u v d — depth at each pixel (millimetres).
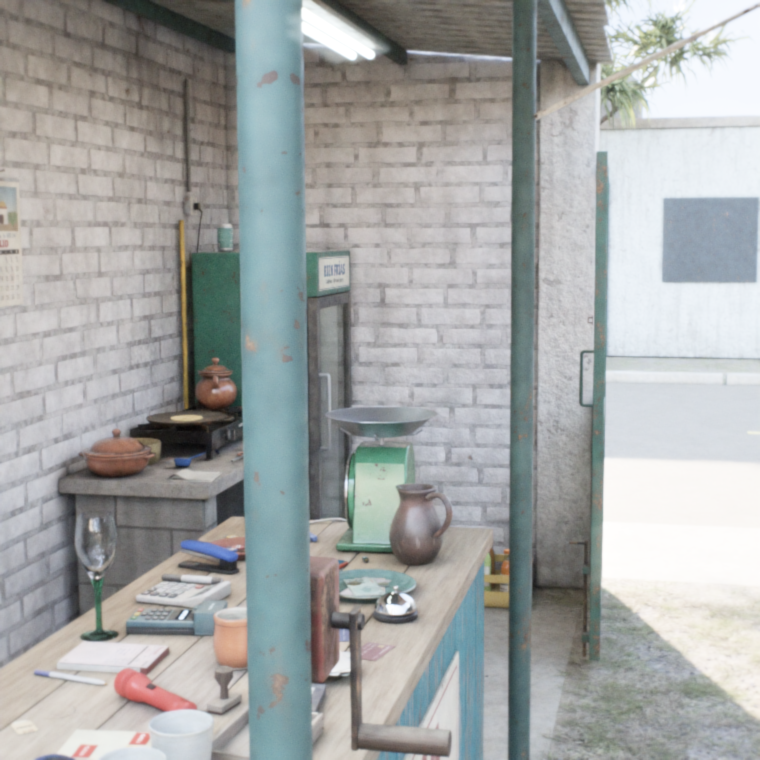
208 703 1881
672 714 4177
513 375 3142
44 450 4133
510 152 5529
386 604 2319
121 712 1887
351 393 5828
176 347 5252
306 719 1141
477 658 2966
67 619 4327
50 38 4115
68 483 4224
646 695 4352
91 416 4474
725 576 5859
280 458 1097
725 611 5274
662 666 4643
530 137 3064
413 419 2962
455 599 2494
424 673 2275
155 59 4970
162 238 5081
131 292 4790
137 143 4816
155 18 4839
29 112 3989
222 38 5575
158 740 1589
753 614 5269
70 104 4265
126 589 2548
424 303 5697
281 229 1075
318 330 5199
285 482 1102
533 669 4617
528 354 3127
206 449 4570
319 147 5725
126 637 2242
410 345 5738
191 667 2084
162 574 2660
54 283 4179
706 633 5001
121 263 4697
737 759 3814
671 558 6191
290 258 1082
